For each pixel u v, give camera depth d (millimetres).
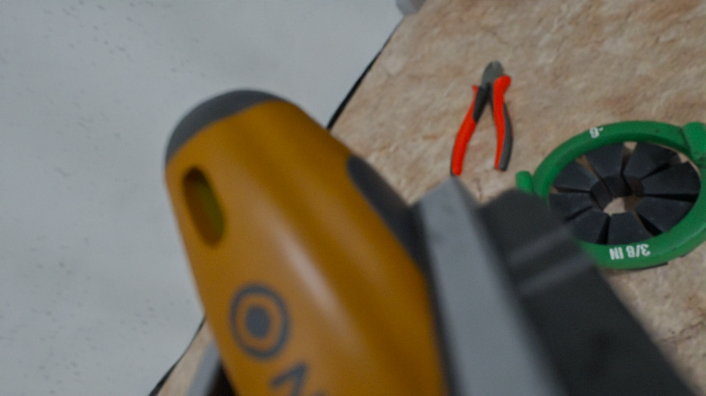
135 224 585
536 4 516
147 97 575
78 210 546
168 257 623
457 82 540
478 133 461
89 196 547
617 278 290
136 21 544
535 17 504
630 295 280
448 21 643
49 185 522
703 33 346
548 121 404
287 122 52
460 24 614
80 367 591
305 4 675
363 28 730
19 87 500
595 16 438
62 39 514
